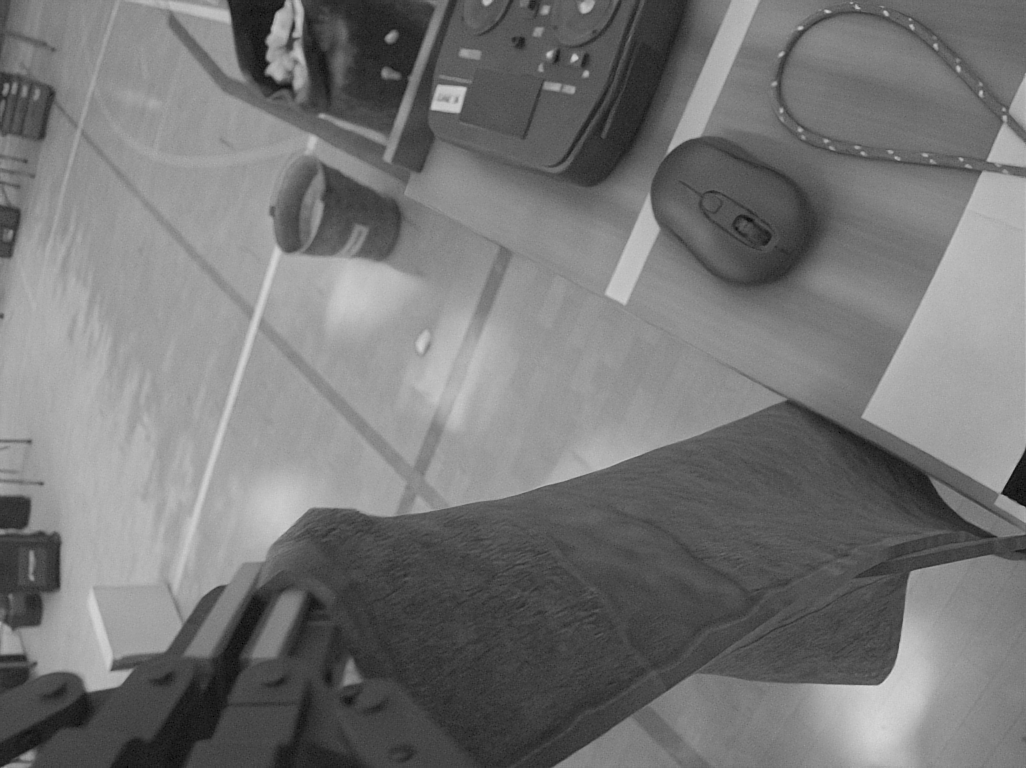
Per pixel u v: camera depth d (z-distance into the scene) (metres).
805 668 0.327
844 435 0.380
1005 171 0.305
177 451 3.384
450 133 0.519
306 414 2.600
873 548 0.216
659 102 0.449
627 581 0.178
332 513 0.168
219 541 2.988
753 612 0.179
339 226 2.144
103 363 4.337
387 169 2.383
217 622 0.144
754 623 0.176
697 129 0.428
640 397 1.608
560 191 0.500
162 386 3.596
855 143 0.361
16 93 6.380
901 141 0.344
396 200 2.337
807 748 1.278
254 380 2.904
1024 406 0.297
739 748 1.370
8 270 7.199
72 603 4.442
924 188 0.335
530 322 1.867
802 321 0.373
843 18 0.369
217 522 3.017
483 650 0.159
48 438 5.181
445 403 2.071
